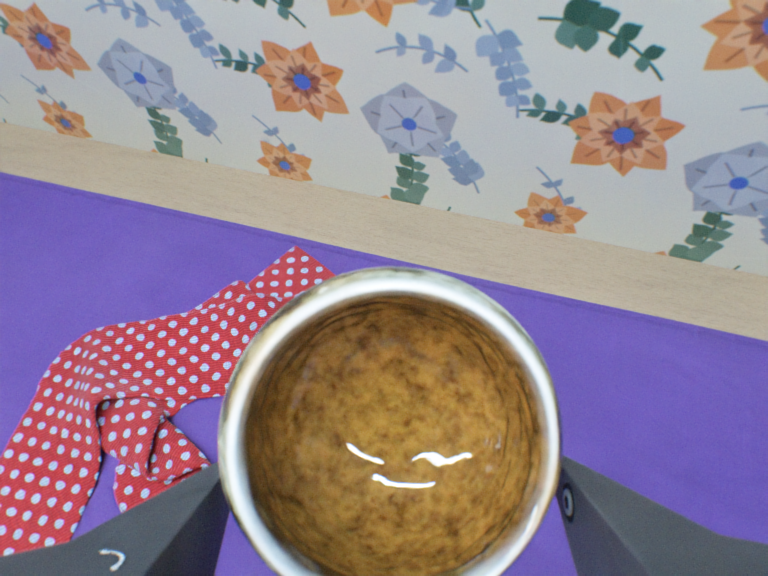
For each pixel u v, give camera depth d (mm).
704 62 415
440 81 496
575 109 479
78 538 98
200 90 589
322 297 119
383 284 119
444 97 508
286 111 578
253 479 122
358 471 151
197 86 586
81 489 473
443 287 121
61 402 514
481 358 145
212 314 552
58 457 488
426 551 136
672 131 468
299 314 117
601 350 527
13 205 656
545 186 557
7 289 591
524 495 124
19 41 608
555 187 554
